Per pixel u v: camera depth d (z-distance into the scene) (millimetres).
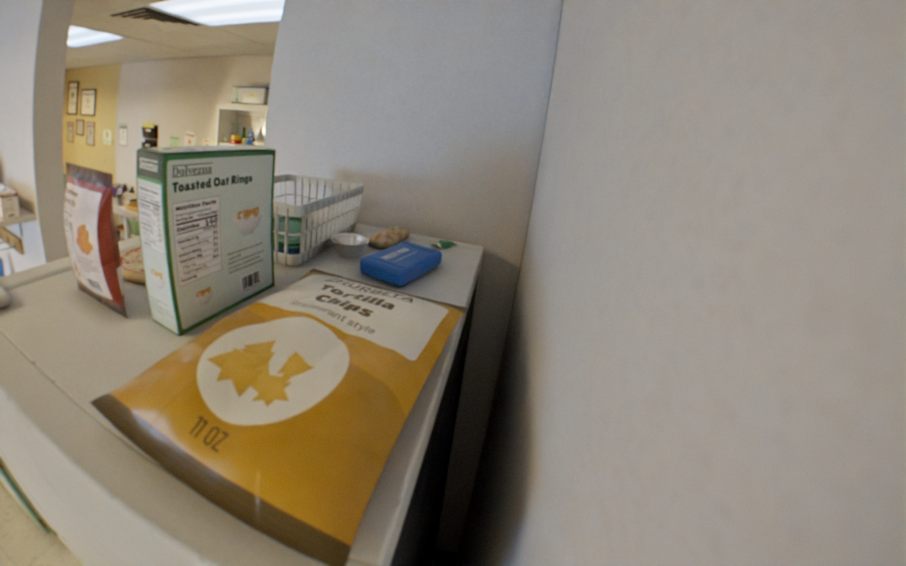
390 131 859
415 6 798
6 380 130
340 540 131
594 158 267
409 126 853
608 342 164
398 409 236
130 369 215
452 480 1060
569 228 327
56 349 187
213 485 135
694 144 111
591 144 285
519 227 874
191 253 301
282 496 140
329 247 655
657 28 154
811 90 55
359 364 252
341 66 839
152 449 138
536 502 213
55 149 726
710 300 87
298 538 125
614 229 191
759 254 70
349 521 143
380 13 807
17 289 223
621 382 136
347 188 786
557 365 264
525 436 328
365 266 546
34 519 504
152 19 1584
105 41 2001
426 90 834
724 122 92
